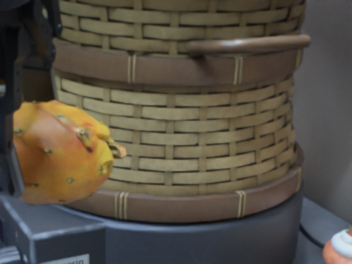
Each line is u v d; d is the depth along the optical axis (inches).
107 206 25.07
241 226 25.75
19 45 14.70
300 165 28.23
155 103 23.94
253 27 23.46
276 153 26.57
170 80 23.33
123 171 24.82
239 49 21.41
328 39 35.28
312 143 37.85
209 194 25.20
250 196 25.60
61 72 24.99
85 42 23.70
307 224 35.45
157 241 25.17
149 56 23.16
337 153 36.23
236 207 25.45
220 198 25.01
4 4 13.44
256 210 26.06
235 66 23.64
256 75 24.24
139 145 24.50
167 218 24.95
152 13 22.42
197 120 24.36
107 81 23.94
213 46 21.66
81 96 24.74
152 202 24.66
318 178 37.94
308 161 38.42
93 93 24.42
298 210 28.56
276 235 27.25
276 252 27.73
